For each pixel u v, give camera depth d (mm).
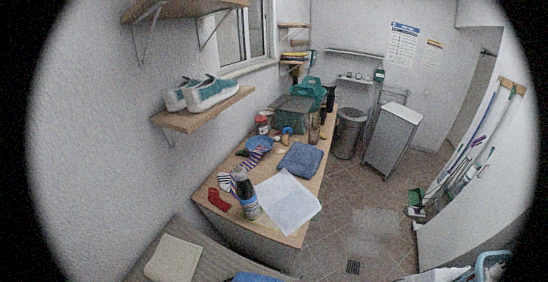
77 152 194
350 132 1830
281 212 593
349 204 1521
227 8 386
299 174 736
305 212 591
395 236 1149
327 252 1130
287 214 585
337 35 1812
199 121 367
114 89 270
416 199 1445
